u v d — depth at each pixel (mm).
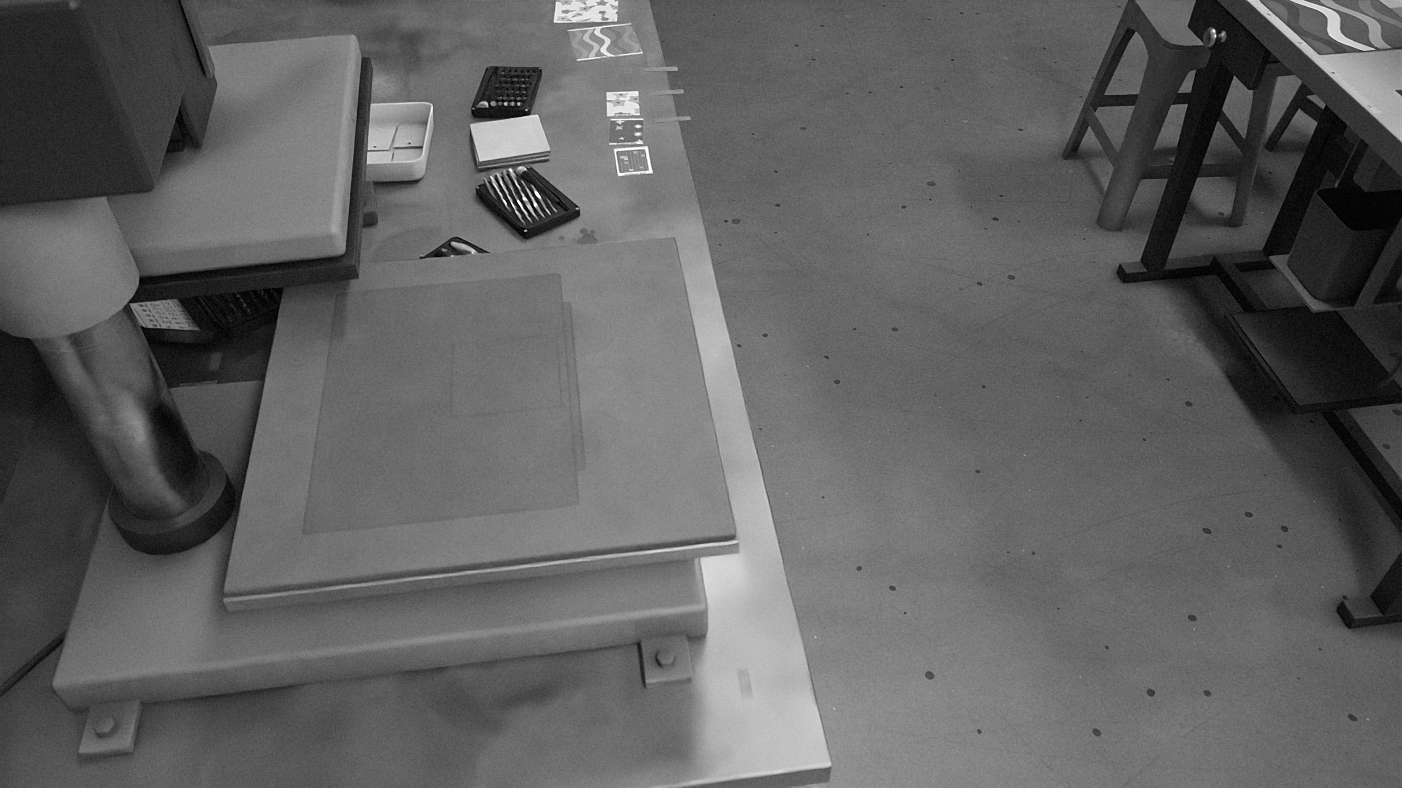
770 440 2225
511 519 853
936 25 3483
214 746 897
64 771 882
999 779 1715
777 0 3612
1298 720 1784
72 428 1150
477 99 1590
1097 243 2681
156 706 922
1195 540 2042
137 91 704
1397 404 2289
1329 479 2145
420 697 927
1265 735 1766
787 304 2525
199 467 975
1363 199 1898
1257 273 2596
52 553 1035
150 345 1240
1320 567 1997
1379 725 1777
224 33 1766
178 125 1024
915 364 2381
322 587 819
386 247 1366
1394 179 1776
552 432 918
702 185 2864
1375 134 1647
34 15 626
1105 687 1828
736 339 2441
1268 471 2160
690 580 955
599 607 936
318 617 930
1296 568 1996
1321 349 2183
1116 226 2707
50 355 833
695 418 929
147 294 966
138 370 874
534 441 911
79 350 830
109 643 913
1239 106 3128
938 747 1754
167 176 1019
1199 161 2356
